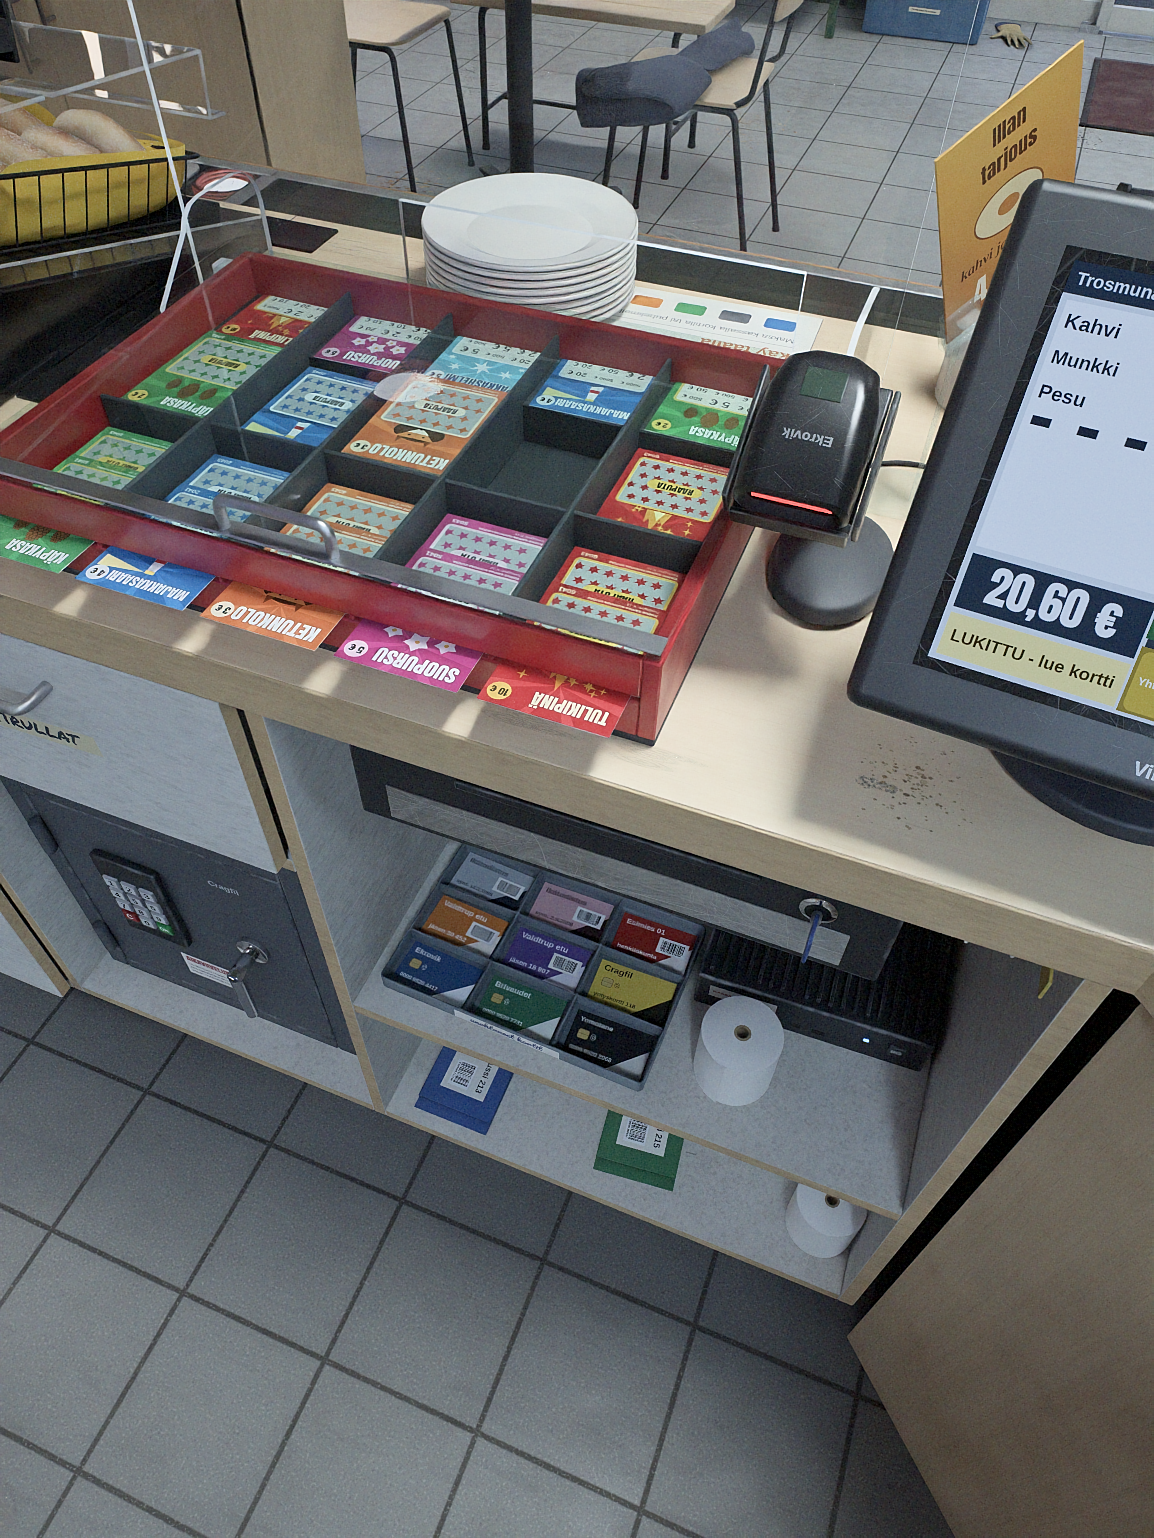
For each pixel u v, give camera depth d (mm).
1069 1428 861
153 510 690
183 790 872
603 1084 1068
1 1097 1466
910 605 542
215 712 766
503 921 1186
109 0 2484
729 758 662
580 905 1200
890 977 1080
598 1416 1226
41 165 938
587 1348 1271
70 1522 1156
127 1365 1255
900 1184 1006
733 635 736
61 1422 1217
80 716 847
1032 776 634
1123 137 3835
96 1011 1552
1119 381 500
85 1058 1505
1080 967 607
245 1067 1498
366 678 705
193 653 721
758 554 794
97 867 1221
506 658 658
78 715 847
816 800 641
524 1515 1164
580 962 1153
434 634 667
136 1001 1433
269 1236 1351
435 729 678
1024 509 519
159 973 1441
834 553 753
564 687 649
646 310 1035
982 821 632
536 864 788
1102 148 3765
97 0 2495
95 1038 1525
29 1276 1318
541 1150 1307
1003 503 522
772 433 600
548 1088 1359
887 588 547
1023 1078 749
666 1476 1188
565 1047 1088
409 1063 1378
